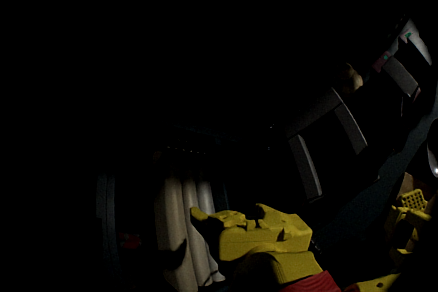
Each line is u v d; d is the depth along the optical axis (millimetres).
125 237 957
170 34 1596
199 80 1527
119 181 989
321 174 229
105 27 78
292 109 350
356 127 162
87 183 158
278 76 1454
